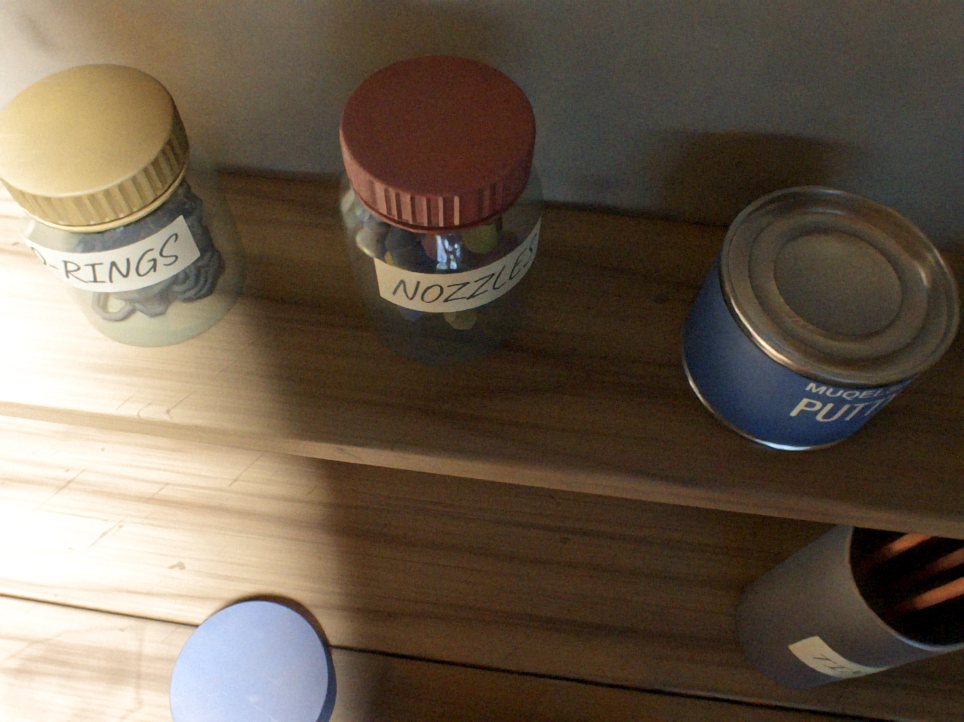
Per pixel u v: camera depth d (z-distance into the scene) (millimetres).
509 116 239
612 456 291
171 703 510
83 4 290
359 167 229
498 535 642
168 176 254
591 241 340
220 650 527
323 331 317
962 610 452
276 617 538
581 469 288
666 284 329
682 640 602
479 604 614
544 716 575
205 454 675
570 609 613
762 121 296
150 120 251
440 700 580
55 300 323
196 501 654
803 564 496
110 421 306
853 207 279
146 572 624
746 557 634
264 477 665
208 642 529
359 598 616
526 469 291
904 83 272
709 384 289
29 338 314
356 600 615
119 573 624
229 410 299
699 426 297
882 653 440
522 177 237
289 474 666
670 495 294
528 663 593
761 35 263
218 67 310
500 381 306
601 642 601
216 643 529
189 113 335
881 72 269
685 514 651
